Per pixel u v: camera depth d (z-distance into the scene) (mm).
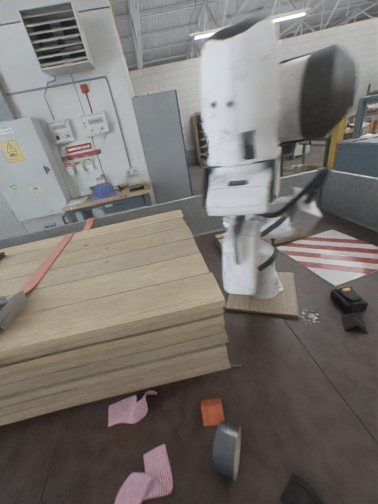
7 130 2188
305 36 7545
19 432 700
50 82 2199
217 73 219
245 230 267
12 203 2494
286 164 6203
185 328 575
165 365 634
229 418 627
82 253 945
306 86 260
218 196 239
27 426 711
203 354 634
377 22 7659
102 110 2398
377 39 7873
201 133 8426
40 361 562
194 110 8067
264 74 212
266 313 921
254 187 232
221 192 242
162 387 738
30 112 2325
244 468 536
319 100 260
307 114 272
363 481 489
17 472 614
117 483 554
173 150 2673
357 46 7879
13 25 2036
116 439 633
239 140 240
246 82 213
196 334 598
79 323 566
